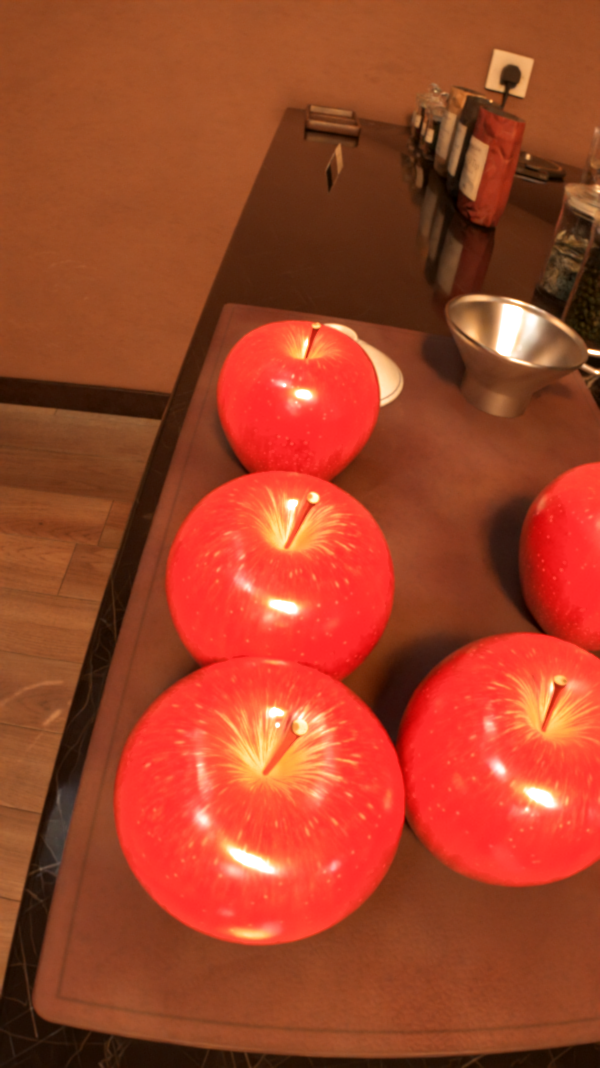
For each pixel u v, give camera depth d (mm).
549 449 390
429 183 851
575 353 394
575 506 246
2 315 1552
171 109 1208
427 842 180
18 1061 142
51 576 1330
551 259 573
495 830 158
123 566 283
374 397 299
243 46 1115
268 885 135
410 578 297
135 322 1568
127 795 151
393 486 342
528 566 264
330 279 536
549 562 250
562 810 154
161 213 1373
